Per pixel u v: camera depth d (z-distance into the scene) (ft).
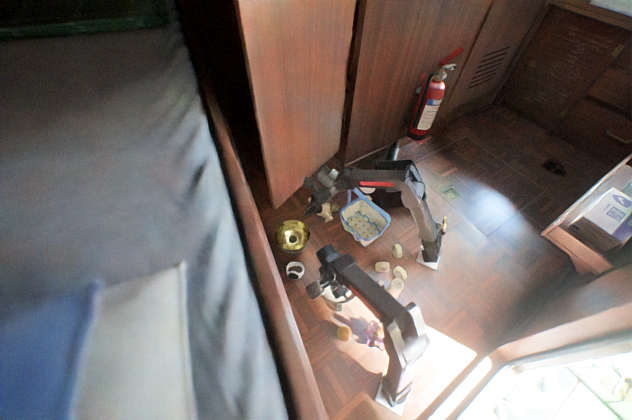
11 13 2.948
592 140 5.012
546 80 5.219
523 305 3.377
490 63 4.996
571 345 2.172
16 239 1.405
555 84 5.133
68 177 1.675
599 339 1.952
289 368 1.246
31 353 0.575
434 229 3.249
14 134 1.883
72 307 0.676
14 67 2.415
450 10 3.431
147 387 0.819
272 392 1.128
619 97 4.488
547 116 5.437
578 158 5.208
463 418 2.577
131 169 1.744
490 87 5.709
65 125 1.967
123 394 0.782
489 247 3.871
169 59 2.681
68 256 1.362
